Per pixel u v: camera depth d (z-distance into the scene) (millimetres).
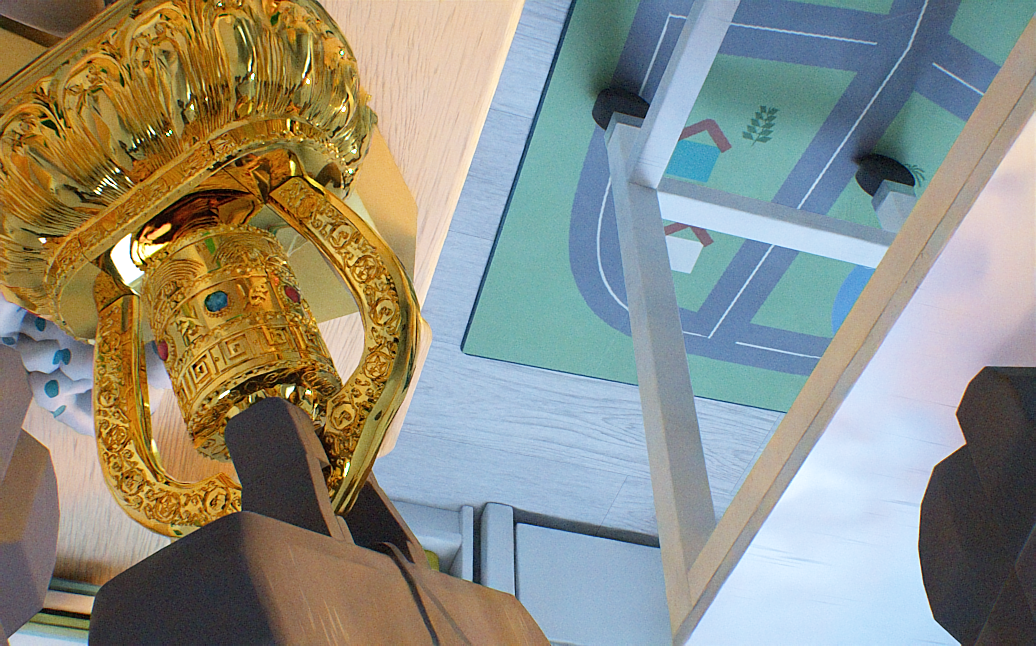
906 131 1556
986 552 70
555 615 1887
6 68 418
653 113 1301
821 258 1687
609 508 2029
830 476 816
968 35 1470
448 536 1960
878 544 865
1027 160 655
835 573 885
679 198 1359
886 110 1535
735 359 1807
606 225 1642
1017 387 66
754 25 1454
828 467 811
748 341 1785
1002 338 739
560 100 1515
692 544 989
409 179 522
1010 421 66
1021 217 680
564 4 1438
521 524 1997
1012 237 689
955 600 74
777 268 1697
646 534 2075
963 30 1465
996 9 1448
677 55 1259
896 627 930
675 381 1128
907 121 1546
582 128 1542
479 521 2043
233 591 209
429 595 284
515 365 1814
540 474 1971
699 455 1066
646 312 1189
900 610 916
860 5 1441
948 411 779
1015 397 66
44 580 74
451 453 1934
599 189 1603
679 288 1716
